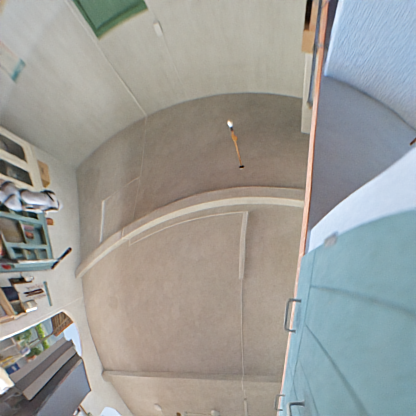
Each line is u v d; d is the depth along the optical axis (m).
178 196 0.670
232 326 2.493
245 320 2.439
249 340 2.693
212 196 0.810
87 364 1.945
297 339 0.402
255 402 3.783
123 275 1.409
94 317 1.675
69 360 0.313
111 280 1.339
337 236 0.132
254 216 1.296
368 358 0.113
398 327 0.076
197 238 1.421
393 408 0.082
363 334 0.119
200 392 3.493
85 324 1.572
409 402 0.069
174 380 2.912
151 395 3.517
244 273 1.920
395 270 0.066
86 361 1.890
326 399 0.201
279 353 2.902
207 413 4.042
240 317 2.397
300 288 0.364
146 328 2.282
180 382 2.957
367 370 0.115
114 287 1.482
